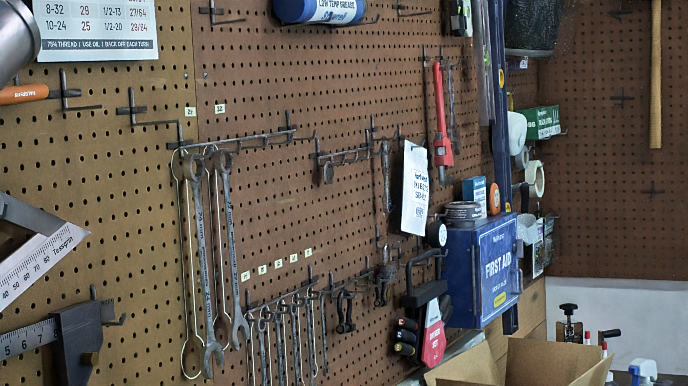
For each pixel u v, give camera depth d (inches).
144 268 54.97
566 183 120.88
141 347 54.77
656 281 118.96
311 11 66.68
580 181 120.19
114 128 52.73
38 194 47.90
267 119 66.20
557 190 121.40
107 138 52.25
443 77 93.71
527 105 116.97
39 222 46.42
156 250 55.89
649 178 117.00
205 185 60.01
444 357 91.99
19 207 45.37
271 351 66.76
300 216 70.11
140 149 54.62
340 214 75.45
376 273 81.04
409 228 83.39
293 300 69.30
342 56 75.64
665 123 115.61
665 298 118.77
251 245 64.53
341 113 75.53
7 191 46.32
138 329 54.53
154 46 54.30
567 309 115.41
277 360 67.44
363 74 78.93
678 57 114.26
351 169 77.03
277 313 65.51
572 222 121.12
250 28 64.33
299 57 69.90
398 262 84.85
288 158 68.62
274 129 66.99
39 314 47.99
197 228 57.58
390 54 83.26
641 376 84.76
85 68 50.75
